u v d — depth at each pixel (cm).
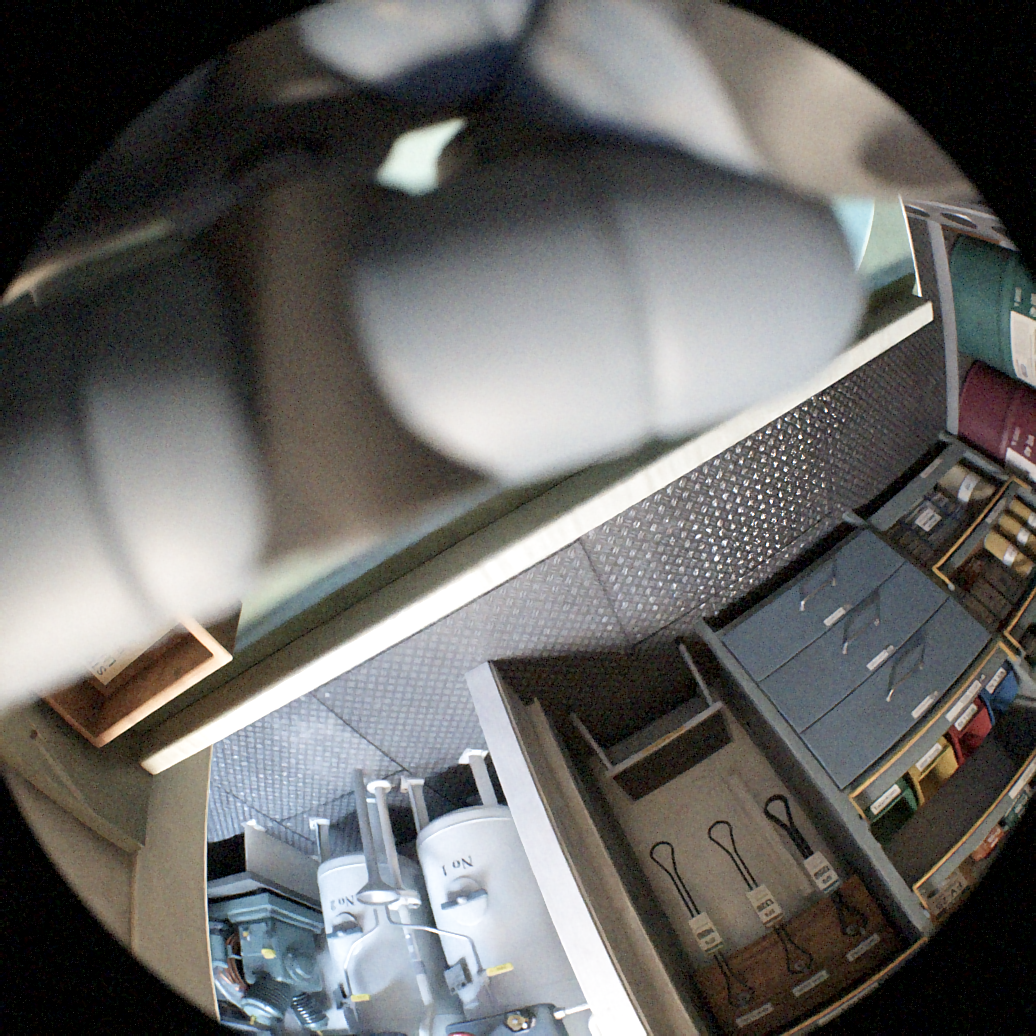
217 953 113.6
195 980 13.5
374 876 125.5
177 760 20.3
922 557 145.4
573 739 184.4
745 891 127.4
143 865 16.7
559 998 92.6
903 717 107.7
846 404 145.4
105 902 12.8
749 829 144.2
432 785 176.4
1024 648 98.7
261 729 141.4
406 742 160.5
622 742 193.9
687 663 164.6
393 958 115.2
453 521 21.0
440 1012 102.0
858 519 166.2
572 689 169.3
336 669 20.2
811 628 144.8
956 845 71.4
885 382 146.5
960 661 106.9
